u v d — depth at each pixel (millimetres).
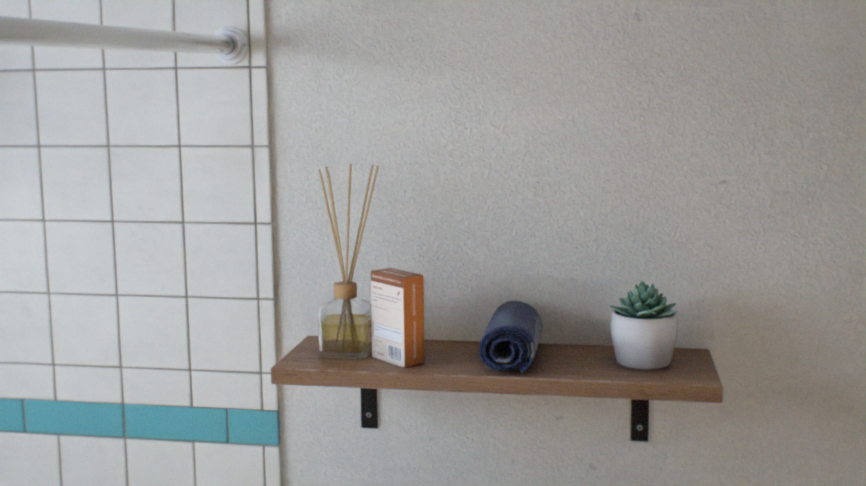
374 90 1429
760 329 1386
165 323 1526
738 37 1336
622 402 1433
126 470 1575
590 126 1385
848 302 1361
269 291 1490
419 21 1404
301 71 1443
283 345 1508
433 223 1442
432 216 1441
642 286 1309
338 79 1435
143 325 1532
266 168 1463
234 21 1440
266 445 1529
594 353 1382
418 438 1493
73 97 1498
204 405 1534
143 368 1545
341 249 1471
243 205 1477
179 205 1494
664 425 1428
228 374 1520
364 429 1505
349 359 1368
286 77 1448
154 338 1532
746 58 1338
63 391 1571
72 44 1003
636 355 1298
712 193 1371
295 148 1461
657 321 1285
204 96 1463
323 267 1480
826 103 1329
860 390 1375
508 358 1283
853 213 1344
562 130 1393
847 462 1392
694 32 1345
